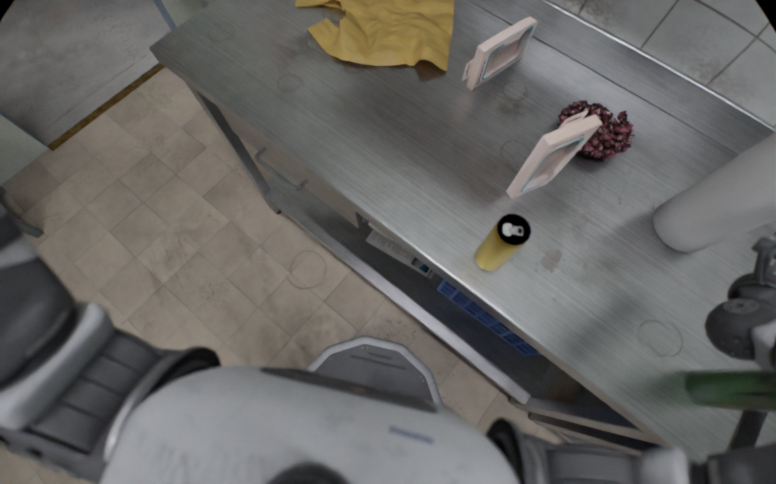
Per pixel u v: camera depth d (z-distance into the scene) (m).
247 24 0.803
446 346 1.409
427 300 1.266
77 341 0.231
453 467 0.210
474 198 0.660
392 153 0.691
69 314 0.236
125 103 1.787
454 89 0.746
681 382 0.556
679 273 0.617
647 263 0.622
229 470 0.200
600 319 0.588
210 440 0.207
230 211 1.592
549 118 0.725
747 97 0.633
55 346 0.220
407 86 0.747
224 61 0.765
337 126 0.710
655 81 0.704
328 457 0.207
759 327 0.344
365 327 1.430
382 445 0.214
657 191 0.671
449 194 0.662
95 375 0.250
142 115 1.763
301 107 0.725
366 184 0.667
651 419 0.537
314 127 0.709
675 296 0.603
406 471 0.205
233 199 1.613
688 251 0.622
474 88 0.740
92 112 1.763
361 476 0.202
